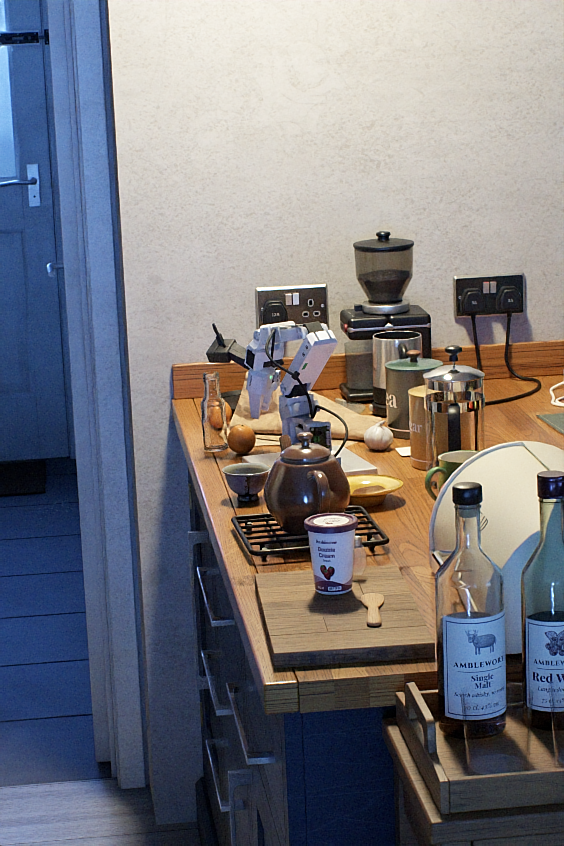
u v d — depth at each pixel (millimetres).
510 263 4158
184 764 4305
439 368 3344
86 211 4239
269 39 4005
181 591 4223
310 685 2494
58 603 5854
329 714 2526
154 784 4307
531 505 2609
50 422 7525
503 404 3953
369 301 4016
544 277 4173
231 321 4115
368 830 2565
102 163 4222
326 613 2680
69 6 4206
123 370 4334
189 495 4101
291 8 3997
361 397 4000
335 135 4060
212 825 4043
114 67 3981
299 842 2558
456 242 4136
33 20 7210
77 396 4471
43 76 7256
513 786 2217
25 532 6602
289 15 3999
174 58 3991
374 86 4049
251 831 3139
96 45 4170
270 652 2600
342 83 4040
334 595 2754
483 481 2786
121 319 4310
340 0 4005
